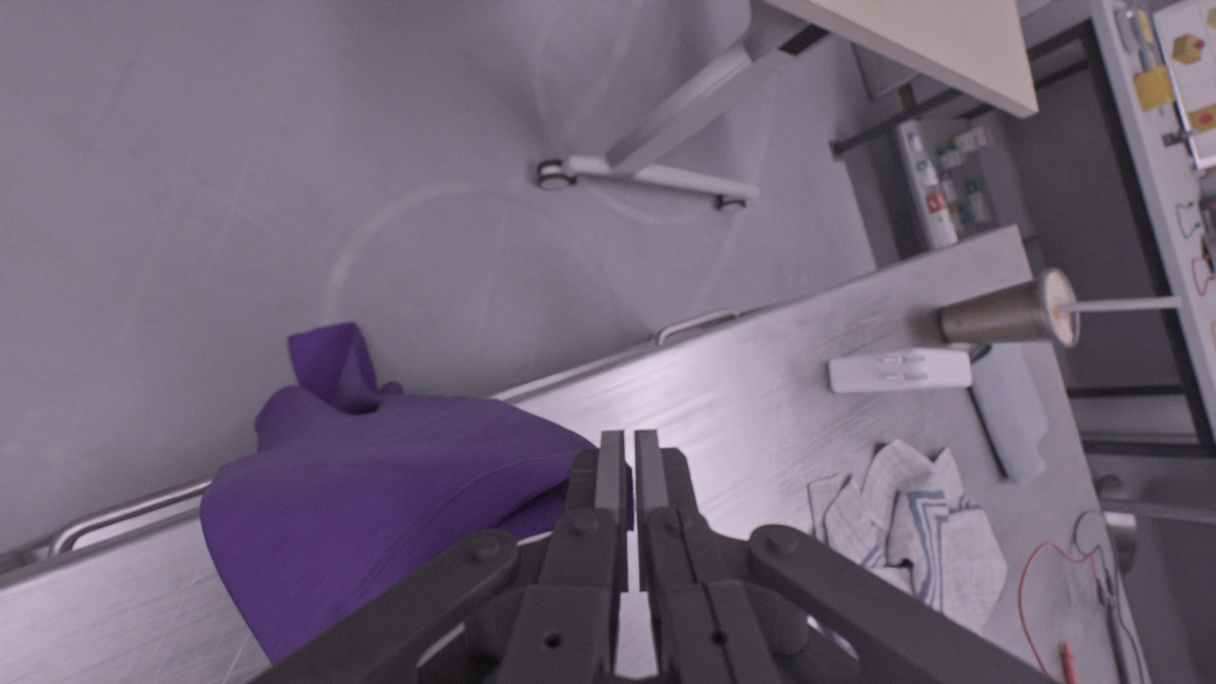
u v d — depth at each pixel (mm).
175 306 851
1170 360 1827
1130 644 704
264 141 955
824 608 83
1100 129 1826
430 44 1155
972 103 2104
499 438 211
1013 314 499
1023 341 508
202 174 897
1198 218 1456
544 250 1228
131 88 864
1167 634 2019
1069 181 1926
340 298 982
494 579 91
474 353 1101
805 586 86
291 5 1015
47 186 791
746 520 375
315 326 953
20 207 772
